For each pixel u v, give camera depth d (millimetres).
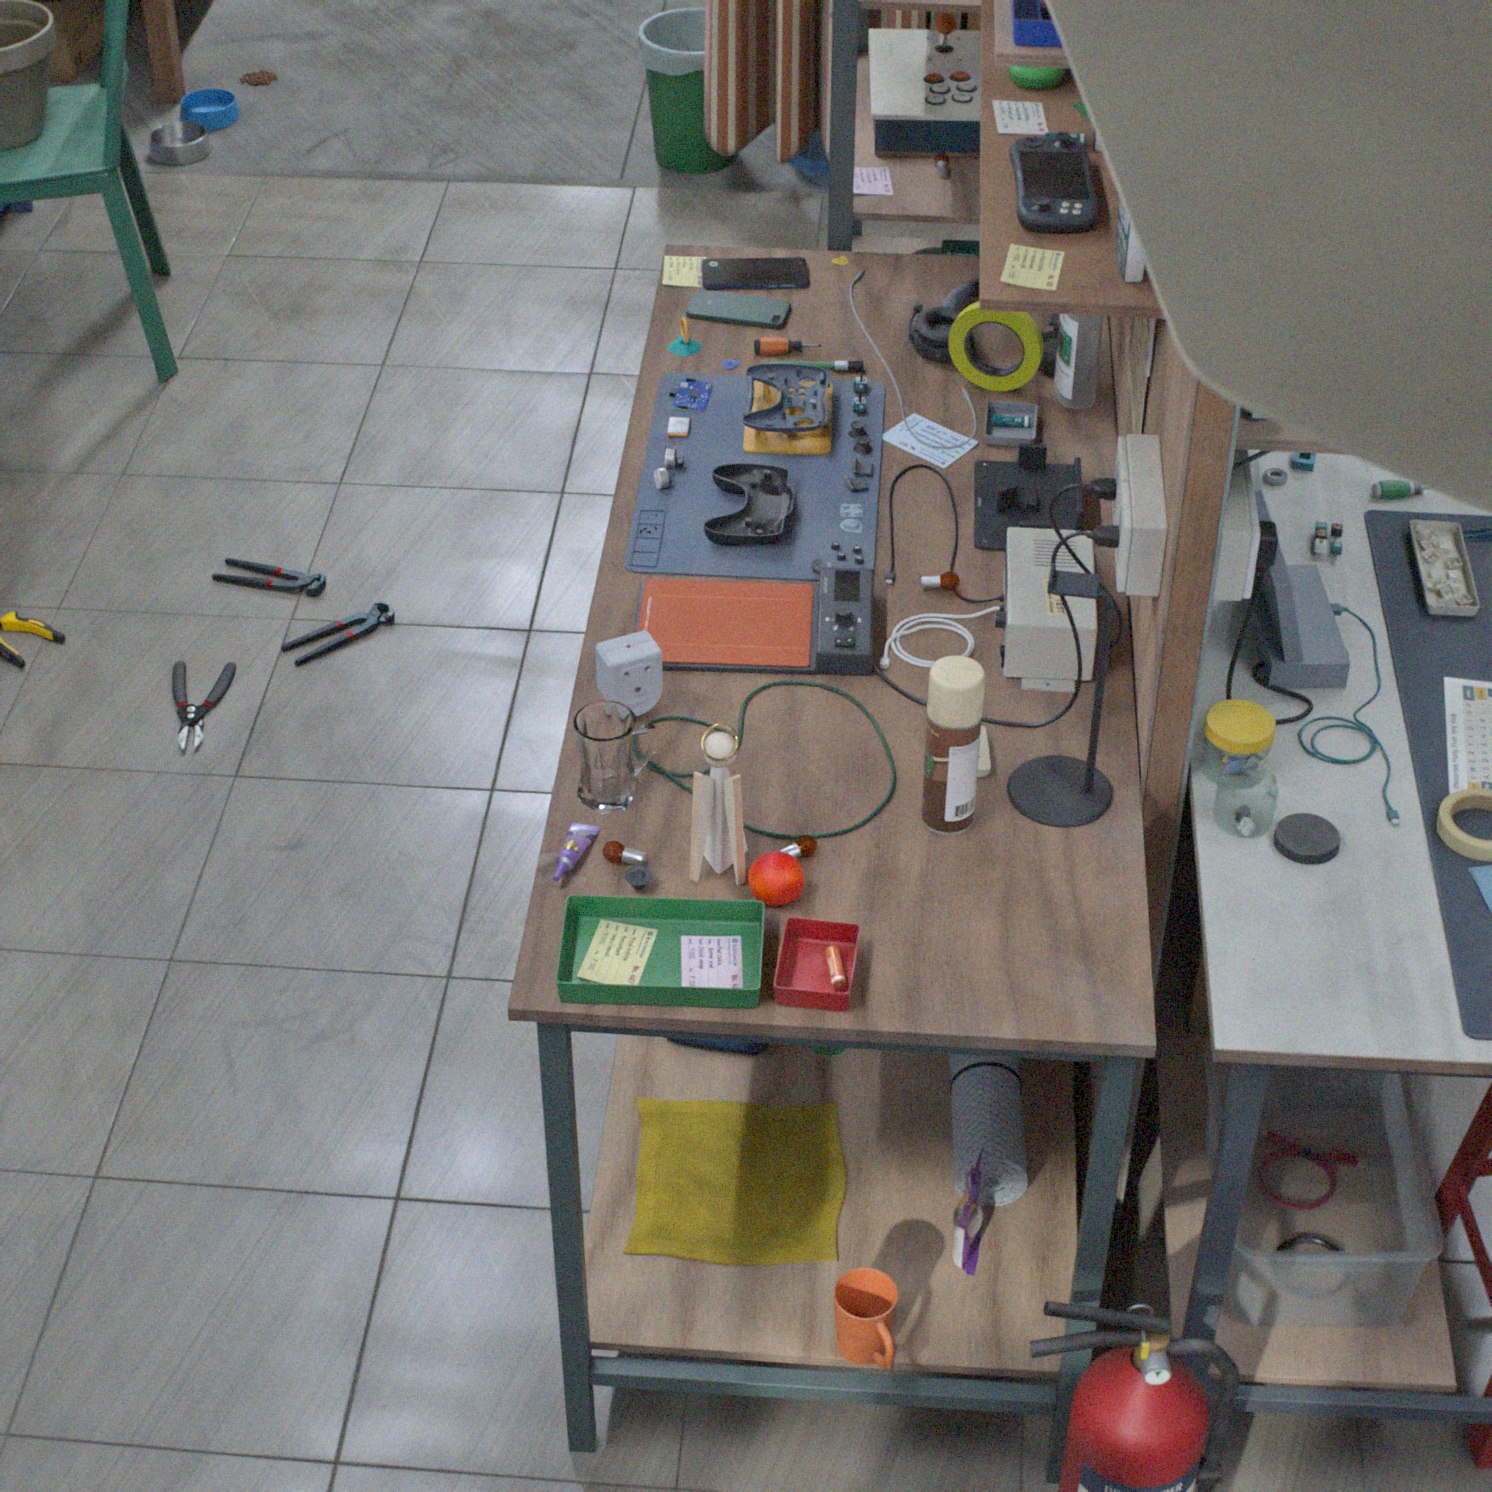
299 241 5198
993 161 2924
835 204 3596
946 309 3402
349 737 3965
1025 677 2854
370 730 3978
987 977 2495
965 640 2914
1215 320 361
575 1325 2797
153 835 3790
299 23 6037
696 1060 3202
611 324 4932
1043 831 2660
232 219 5275
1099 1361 2622
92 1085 3401
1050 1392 2829
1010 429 3253
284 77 5804
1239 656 2889
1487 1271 2912
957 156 3728
